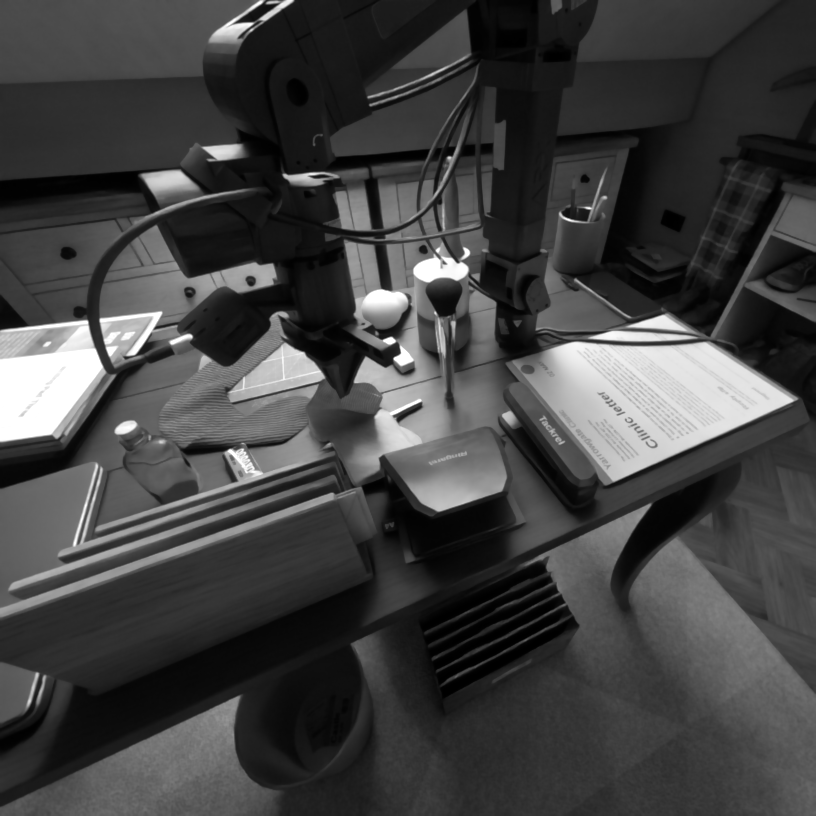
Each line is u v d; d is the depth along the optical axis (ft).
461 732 2.804
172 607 0.792
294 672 2.721
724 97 6.002
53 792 2.595
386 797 2.568
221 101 0.765
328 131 0.784
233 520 0.863
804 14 4.904
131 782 2.627
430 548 1.111
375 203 5.950
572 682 3.015
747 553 3.769
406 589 1.052
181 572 0.736
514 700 2.936
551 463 1.229
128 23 3.230
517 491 1.274
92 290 0.621
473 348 1.853
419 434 1.458
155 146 4.140
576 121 5.807
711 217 5.721
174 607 0.795
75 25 3.138
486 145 5.939
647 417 1.488
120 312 4.967
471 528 1.155
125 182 4.579
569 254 2.320
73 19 3.088
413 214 5.688
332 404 1.325
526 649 2.948
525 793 2.577
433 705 2.917
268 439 1.420
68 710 0.868
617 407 1.530
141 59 3.592
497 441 1.187
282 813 2.518
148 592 0.734
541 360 1.754
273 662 0.932
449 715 2.874
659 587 3.524
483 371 1.726
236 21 0.748
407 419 1.515
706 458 1.367
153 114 3.985
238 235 0.787
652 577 3.589
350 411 1.519
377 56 0.807
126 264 4.676
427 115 4.977
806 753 2.710
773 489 4.293
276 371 1.723
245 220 0.784
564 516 1.207
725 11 5.015
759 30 5.374
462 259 1.818
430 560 1.110
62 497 1.199
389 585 1.060
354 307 1.095
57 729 0.845
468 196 5.851
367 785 2.609
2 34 3.066
